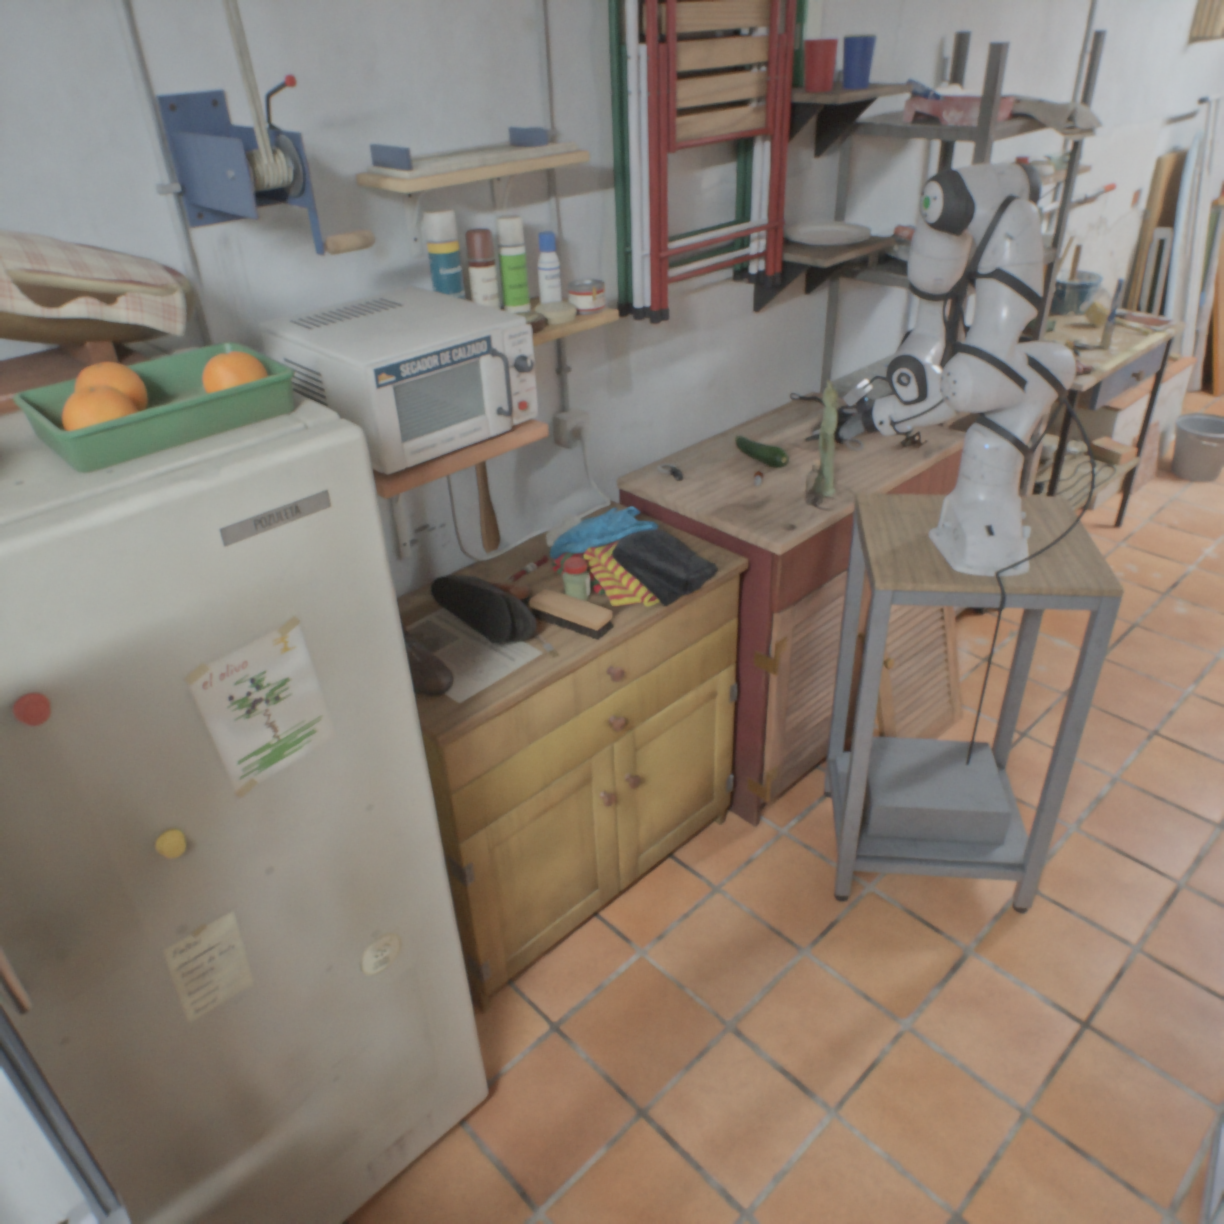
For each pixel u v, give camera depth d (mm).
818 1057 1940
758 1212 1698
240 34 1231
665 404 2373
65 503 958
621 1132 1828
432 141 1686
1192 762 2624
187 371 1195
